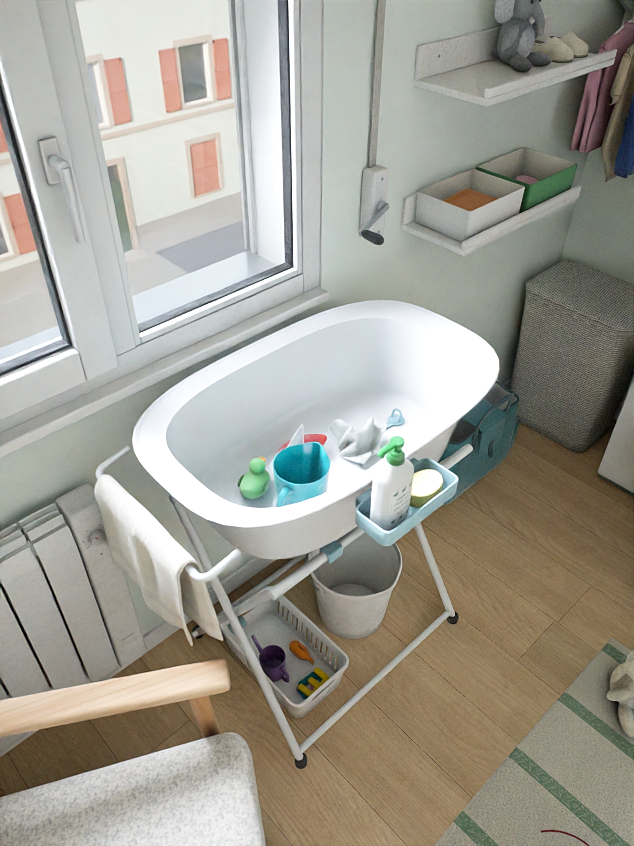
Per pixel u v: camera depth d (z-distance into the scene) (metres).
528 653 1.942
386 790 1.661
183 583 1.275
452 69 1.635
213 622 1.258
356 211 1.663
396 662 1.874
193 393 1.434
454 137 1.787
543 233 2.395
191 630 1.989
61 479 1.430
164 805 1.204
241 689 1.854
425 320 1.646
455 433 2.459
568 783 1.671
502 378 2.757
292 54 1.333
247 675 1.885
